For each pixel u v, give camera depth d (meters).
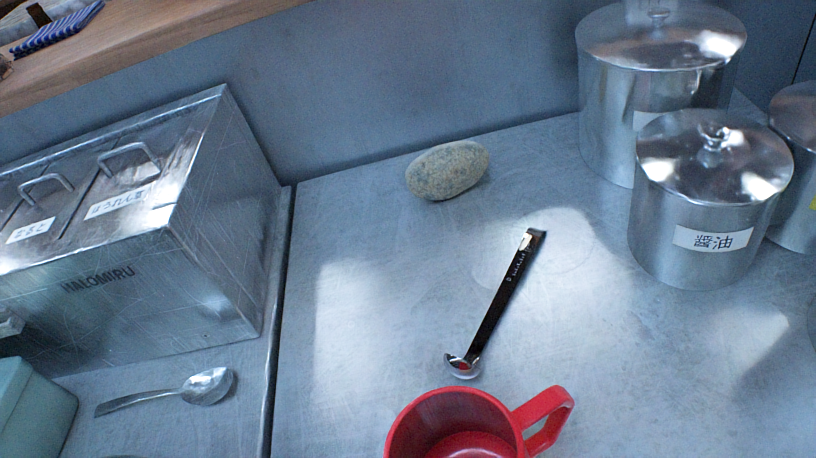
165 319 0.434
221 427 0.407
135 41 0.470
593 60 0.417
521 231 0.482
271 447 0.385
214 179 0.446
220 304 0.426
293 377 0.427
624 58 0.397
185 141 0.445
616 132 0.446
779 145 0.331
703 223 0.330
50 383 0.432
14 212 0.469
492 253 0.471
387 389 0.397
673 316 0.376
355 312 0.462
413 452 0.309
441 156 0.503
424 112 0.593
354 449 0.367
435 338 0.421
